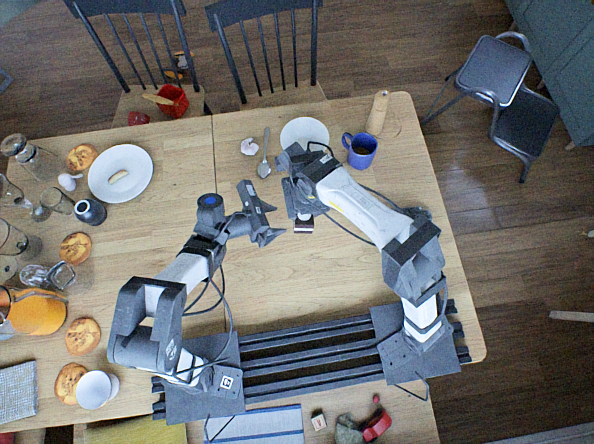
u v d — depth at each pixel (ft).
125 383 2.909
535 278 5.614
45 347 3.010
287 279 3.193
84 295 3.161
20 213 3.440
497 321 5.397
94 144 3.698
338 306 3.107
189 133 3.728
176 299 1.665
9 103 6.909
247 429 3.603
